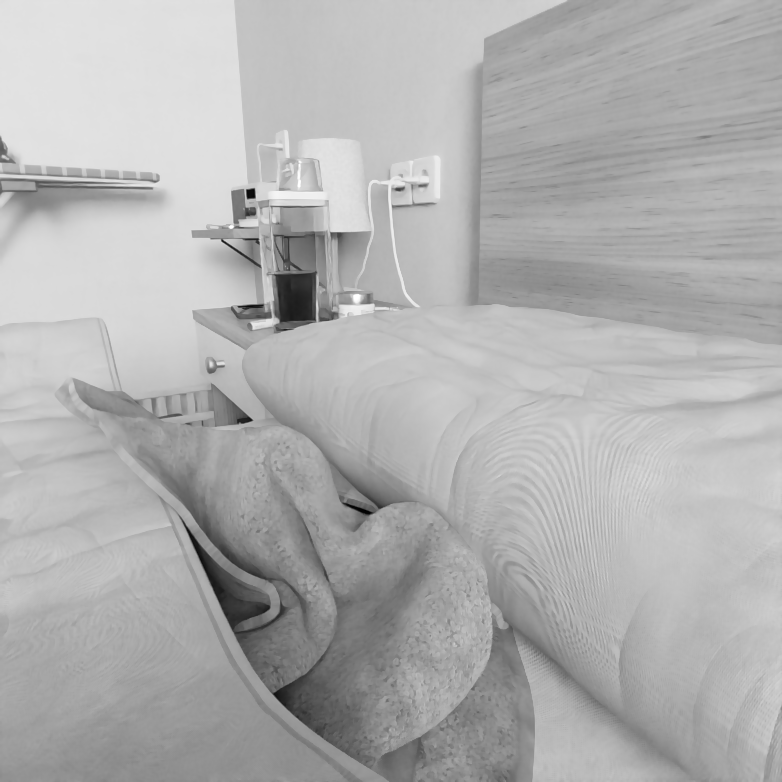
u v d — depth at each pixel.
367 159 1.303
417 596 0.246
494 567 0.293
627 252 0.698
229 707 0.139
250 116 1.945
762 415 0.277
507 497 0.284
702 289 0.623
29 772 0.132
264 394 0.621
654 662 0.211
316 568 0.281
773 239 0.555
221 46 1.936
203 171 1.992
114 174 1.578
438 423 0.347
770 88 0.539
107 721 0.145
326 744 0.106
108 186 1.708
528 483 0.276
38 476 0.305
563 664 0.265
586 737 0.262
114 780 0.120
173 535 0.246
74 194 1.825
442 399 0.365
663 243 0.655
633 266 0.693
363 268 1.280
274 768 0.098
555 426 0.296
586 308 0.764
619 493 0.242
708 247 0.611
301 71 1.542
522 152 0.824
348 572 0.295
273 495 0.283
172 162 1.940
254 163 1.977
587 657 0.243
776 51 0.531
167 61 1.870
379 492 0.409
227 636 0.181
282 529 0.276
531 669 0.303
